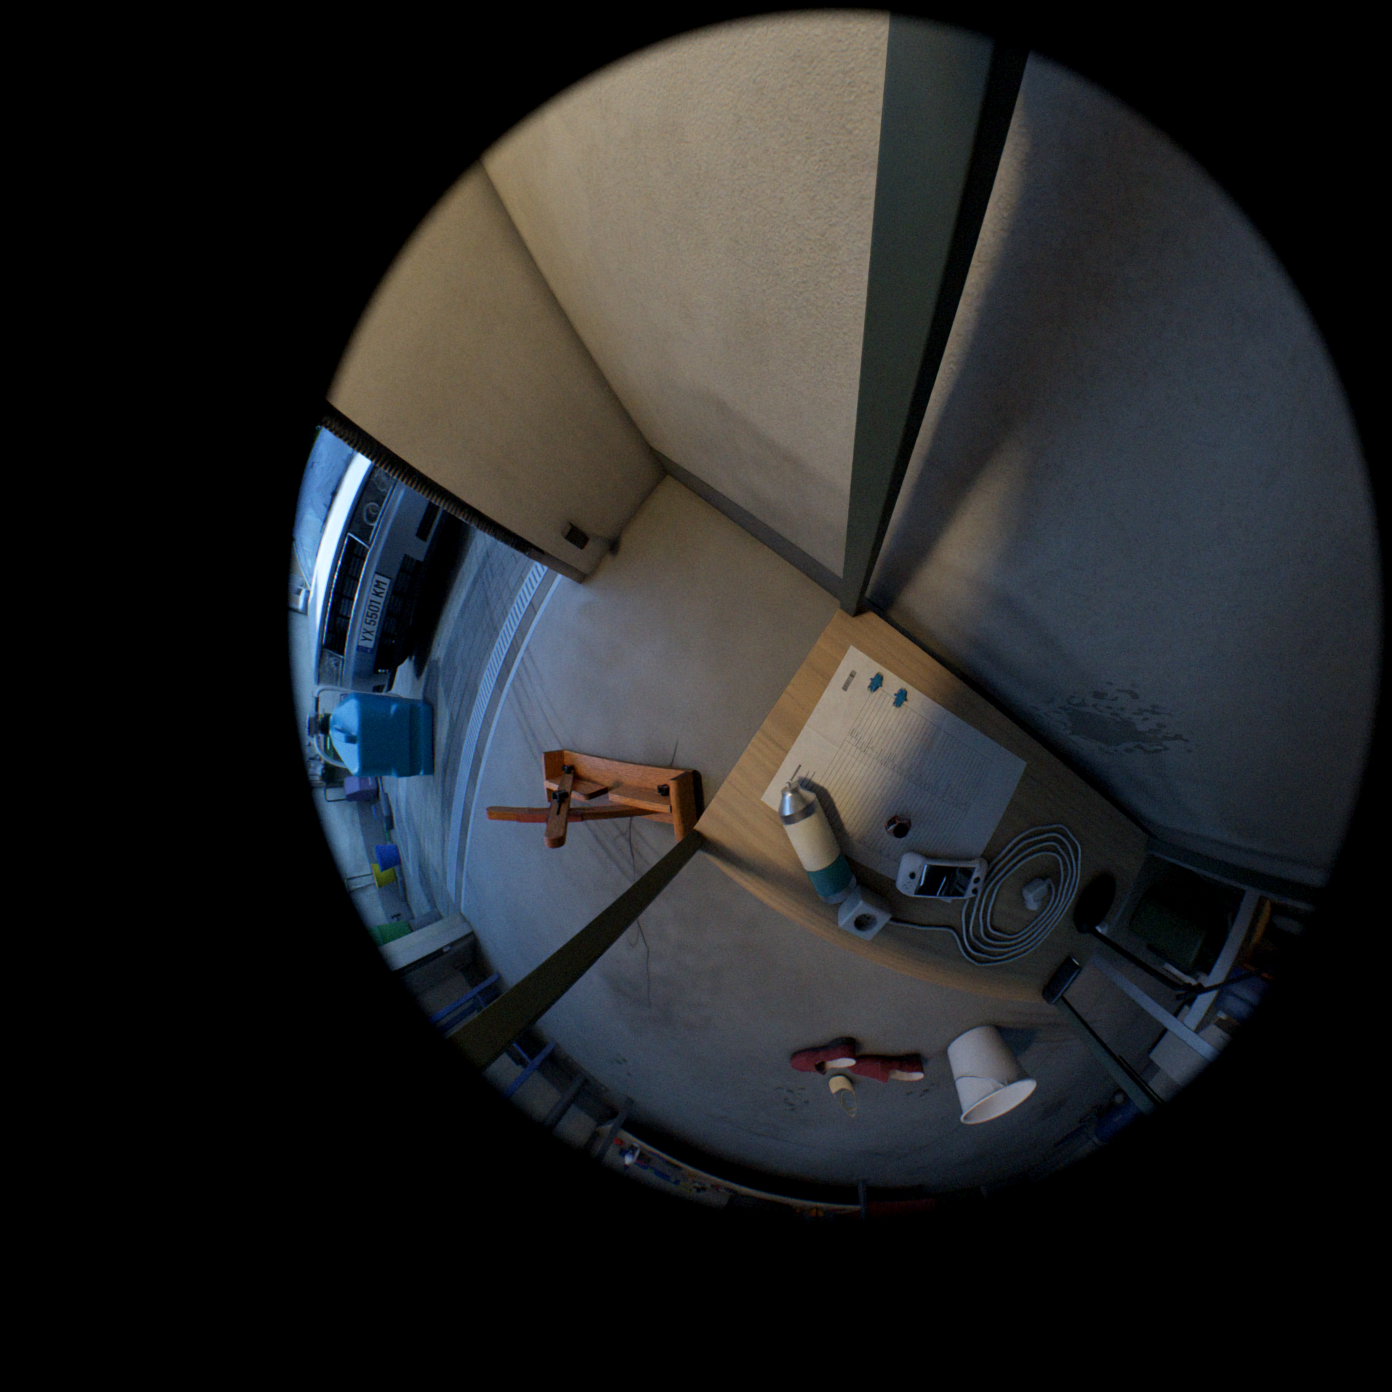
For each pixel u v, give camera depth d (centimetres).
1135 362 5.2
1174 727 16.2
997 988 27.1
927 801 39.4
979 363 10.9
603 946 10.9
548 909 39.3
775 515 51.0
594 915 42.9
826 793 39.7
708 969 42.8
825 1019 39.1
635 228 8.4
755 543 73.2
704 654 65.8
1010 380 10.6
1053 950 28.6
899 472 15.3
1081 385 8.0
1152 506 8.9
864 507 18.8
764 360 19.6
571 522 54.9
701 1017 35.7
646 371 30.7
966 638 39.9
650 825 54.1
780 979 43.6
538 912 37.6
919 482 22.2
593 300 18.3
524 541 44.3
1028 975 27.3
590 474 53.3
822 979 44.2
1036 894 31.0
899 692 42.7
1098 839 35.5
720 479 53.4
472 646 61.6
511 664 61.6
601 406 45.1
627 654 65.0
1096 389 7.6
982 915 33.2
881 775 40.5
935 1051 32.2
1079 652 22.8
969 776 40.3
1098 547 13.8
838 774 40.4
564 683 61.8
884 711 42.9
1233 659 7.4
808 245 9.0
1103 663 20.8
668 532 74.0
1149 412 6.1
